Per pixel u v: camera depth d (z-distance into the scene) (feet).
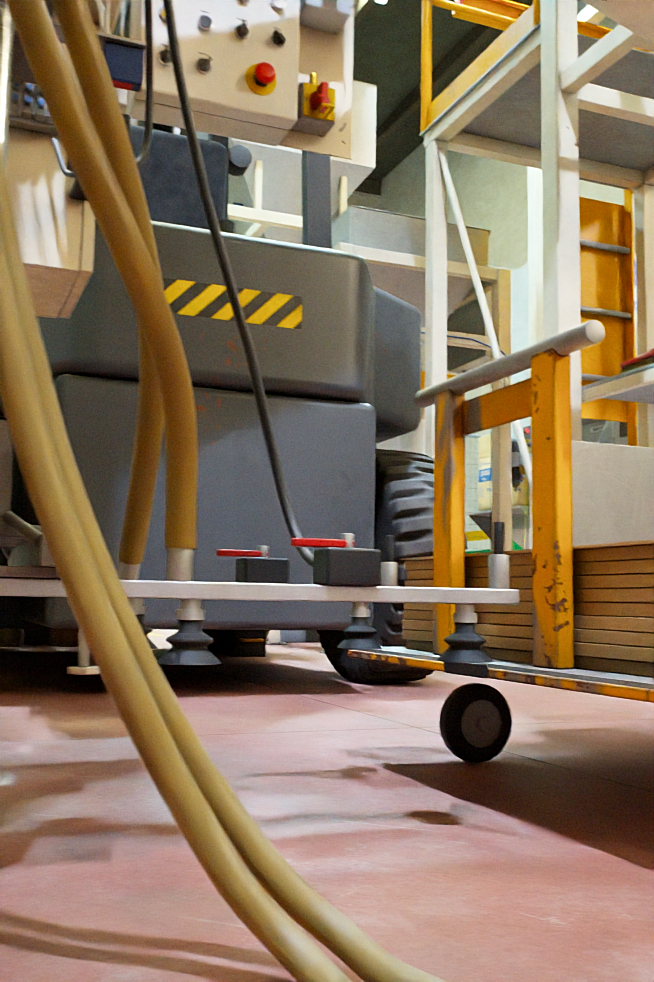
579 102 9.911
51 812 3.017
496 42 10.928
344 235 13.302
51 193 4.863
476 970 1.779
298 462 6.732
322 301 6.841
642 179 13.360
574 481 4.539
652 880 2.384
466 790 3.489
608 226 13.793
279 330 6.701
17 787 3.400
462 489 3.648
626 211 13.842
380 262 13.108
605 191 40.950
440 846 2.680
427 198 12.243
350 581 2.688
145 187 8.719
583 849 2.675
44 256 4.821
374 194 62.118
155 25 5.775
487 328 10.834
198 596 2.550
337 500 6.813
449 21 45.247
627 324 13.682
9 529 2.521
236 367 6.561
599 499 4.581
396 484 7.534
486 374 3.435
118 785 3.468
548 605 3.013
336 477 6.826
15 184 4.802
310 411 6.801
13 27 2.716
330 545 2.722
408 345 8.061
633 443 13.422
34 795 3.269
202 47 5.872
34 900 2.143
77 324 6.260
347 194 22.004
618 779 3.764
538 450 3.110
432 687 7.701
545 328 9.624
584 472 4.564
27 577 2.399
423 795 3.385
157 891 2.224
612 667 2.862
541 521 3.073
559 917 2.090
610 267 13.738
